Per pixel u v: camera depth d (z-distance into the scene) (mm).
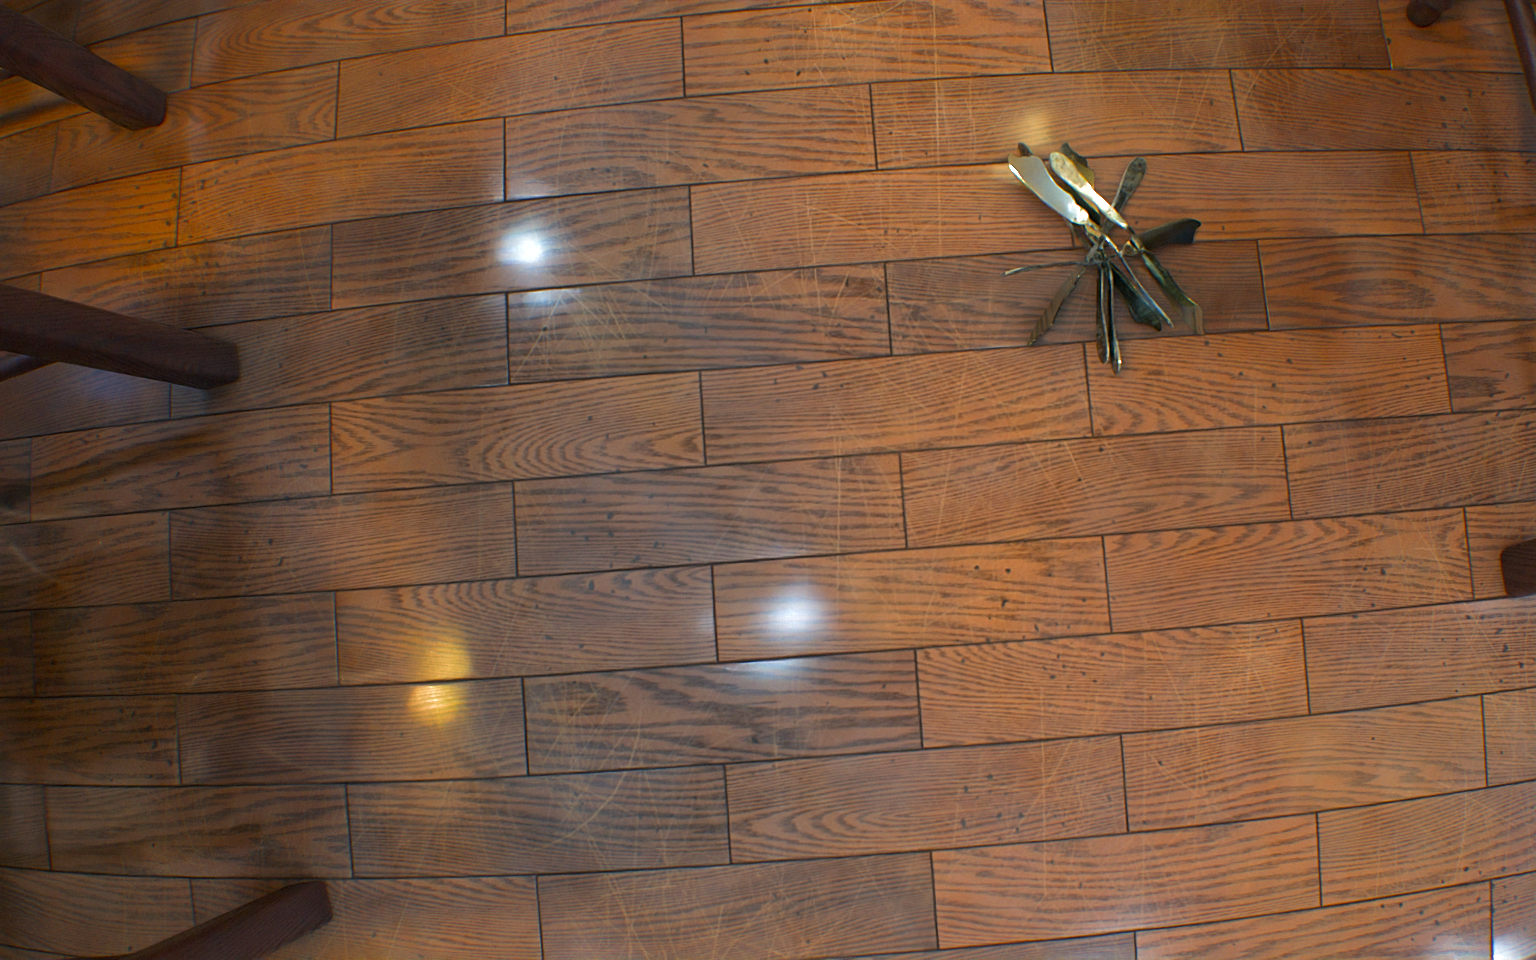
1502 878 640
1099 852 644
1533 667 653
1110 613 658
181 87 694
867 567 661
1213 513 663
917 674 655
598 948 640
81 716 653
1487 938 637
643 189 685
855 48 692
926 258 679
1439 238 679
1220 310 675
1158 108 688
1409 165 684
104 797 648
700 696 654
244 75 694
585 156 686
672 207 682
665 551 662
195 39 699
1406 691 652
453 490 666
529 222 682
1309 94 689
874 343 674
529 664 656
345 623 659
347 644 657
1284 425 668
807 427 669
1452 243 679
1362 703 652
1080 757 650
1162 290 670
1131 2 695
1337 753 649
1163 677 654
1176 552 661
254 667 656
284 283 679
